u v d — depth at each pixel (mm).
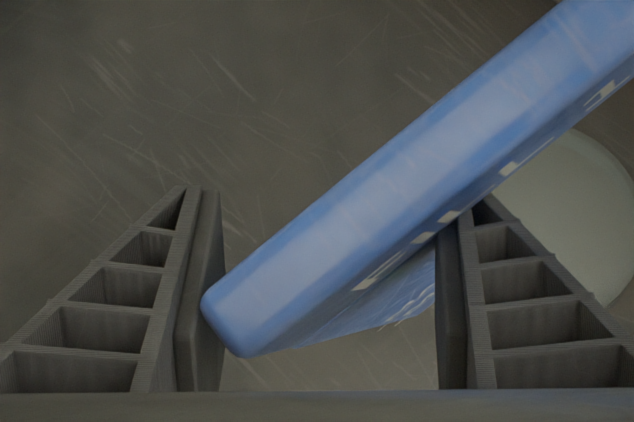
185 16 448
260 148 434
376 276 167
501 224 166
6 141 438
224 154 434
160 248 169
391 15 445
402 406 66
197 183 431
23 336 148
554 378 142
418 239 159
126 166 434
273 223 427
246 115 437
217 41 445
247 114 437
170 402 67
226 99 439
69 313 154
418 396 68
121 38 446
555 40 145
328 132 435
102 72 443
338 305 167
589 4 144
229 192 430
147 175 433
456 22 444
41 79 443
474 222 177
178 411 66
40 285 424
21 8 451
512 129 147
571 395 67
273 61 442
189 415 66
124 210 430
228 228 427
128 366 143
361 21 445
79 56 445
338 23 445
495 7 445
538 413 64
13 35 448
